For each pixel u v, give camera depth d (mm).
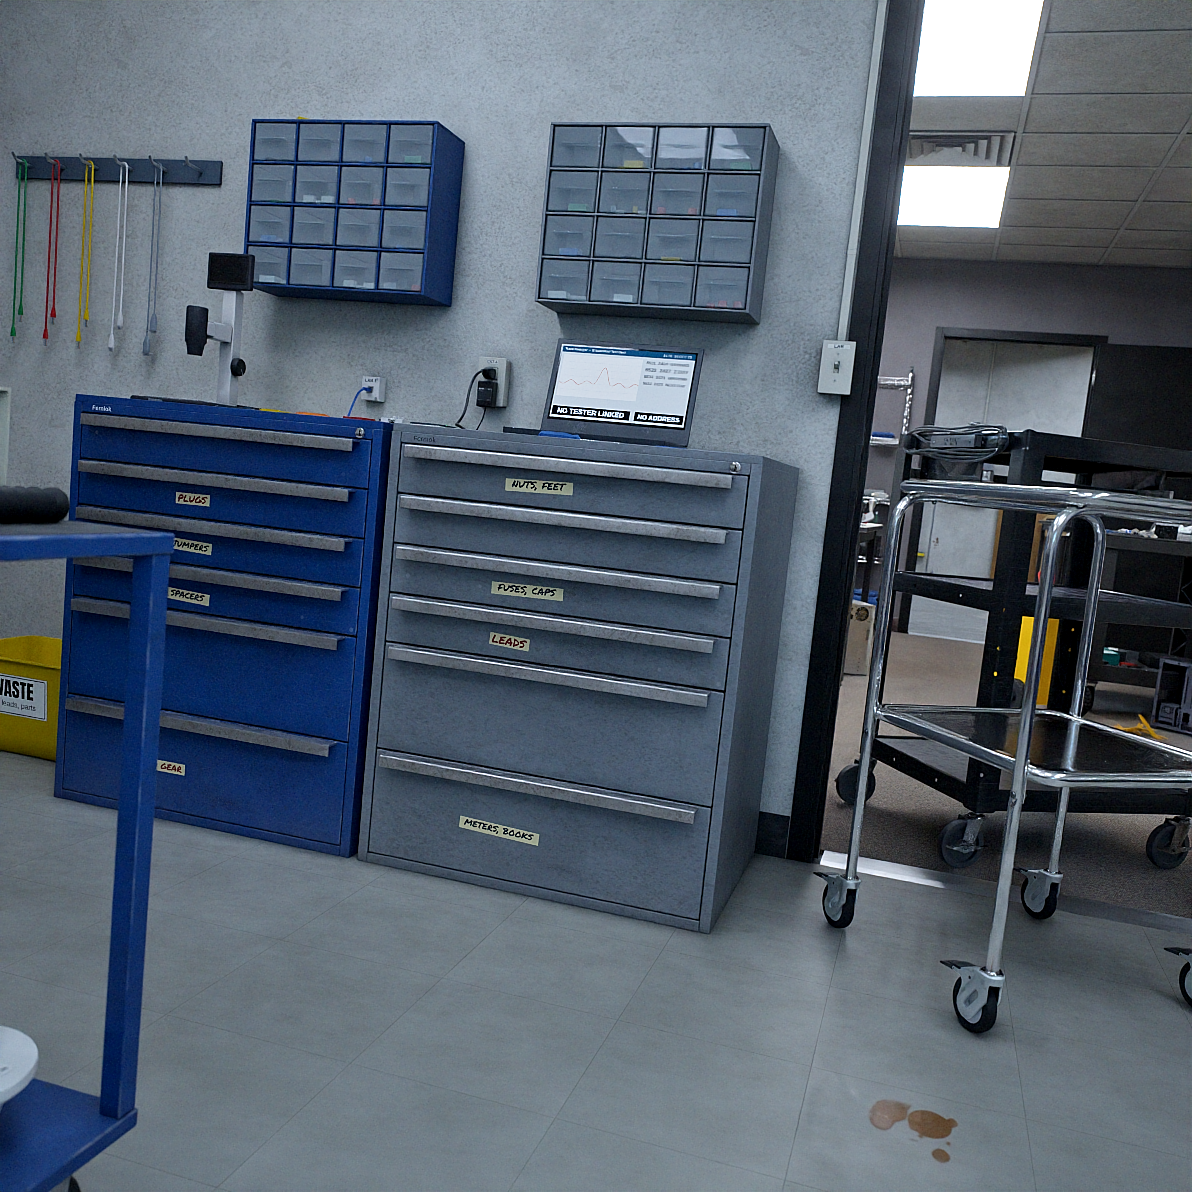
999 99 4736
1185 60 4177
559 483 2202
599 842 2231
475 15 2770
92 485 2517
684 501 2134
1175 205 5994
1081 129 4996
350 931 2029
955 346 12755
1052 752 1982
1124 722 5131
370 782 2368
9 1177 1046
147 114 3054
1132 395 7364
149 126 3055
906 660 6519
